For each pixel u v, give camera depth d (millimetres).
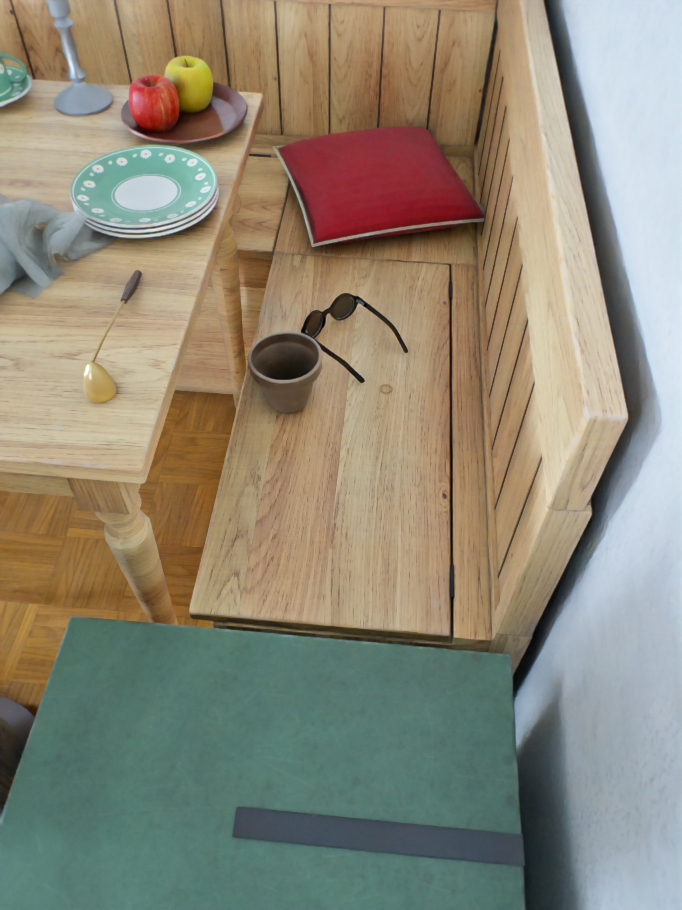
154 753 774
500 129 1317
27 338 858
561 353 707
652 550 615
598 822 694
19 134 1141
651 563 615
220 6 1494
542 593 848
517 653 979
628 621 657
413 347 1294
